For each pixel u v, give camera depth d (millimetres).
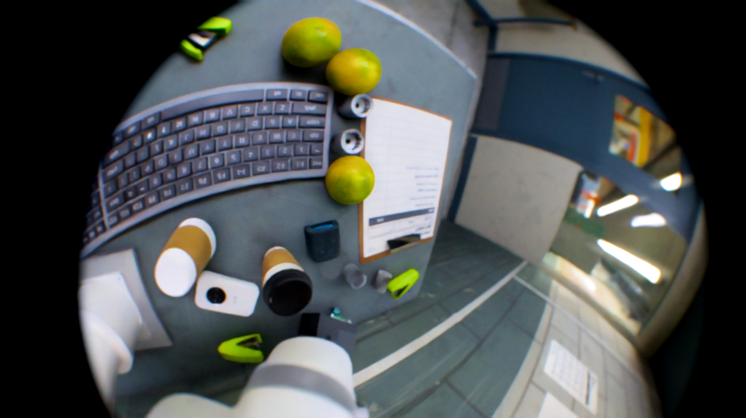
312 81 139
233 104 94
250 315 271
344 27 92
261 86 101
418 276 567
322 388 85
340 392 93
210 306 197
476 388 377
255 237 220
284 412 59
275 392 68
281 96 122
